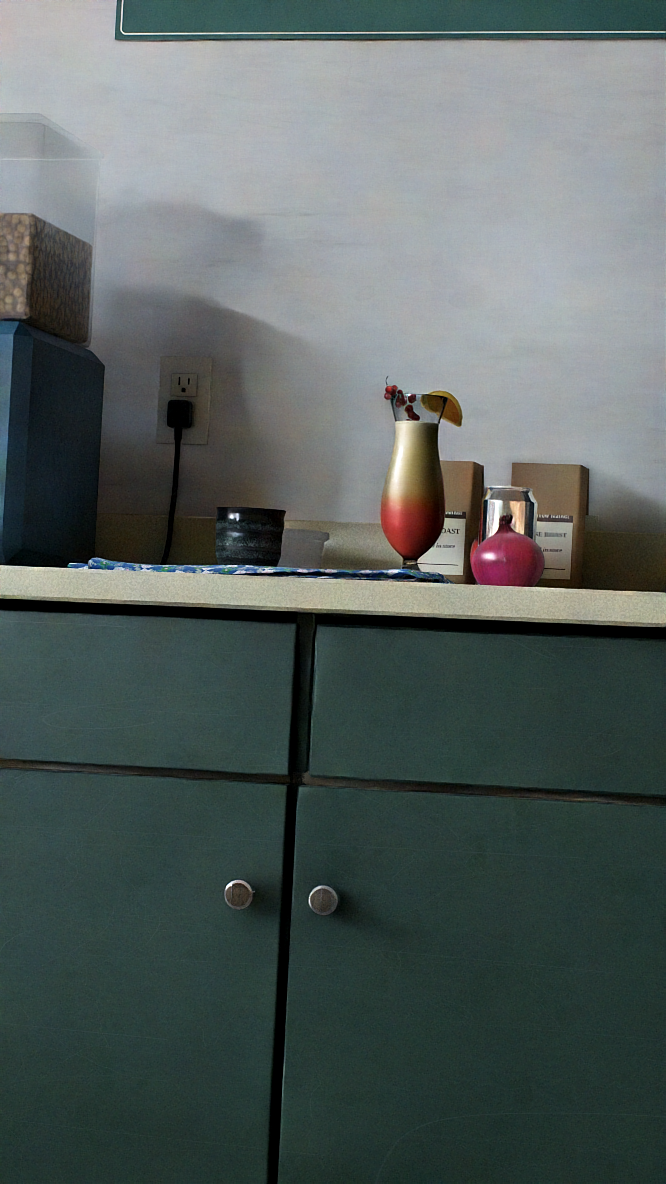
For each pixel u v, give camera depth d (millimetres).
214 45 3712
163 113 3724
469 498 3450
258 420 3674
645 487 3556
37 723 3048
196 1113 2984
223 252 3696
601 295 3580
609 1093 2887
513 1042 2911
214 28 3709
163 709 3016
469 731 2941
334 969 2958
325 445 3652
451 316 3623
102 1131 3006
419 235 3638
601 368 3576
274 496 3664
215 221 3700
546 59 3611
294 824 2995
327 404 3654
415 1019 2936
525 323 3601
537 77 3613
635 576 3529
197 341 3698
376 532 3607
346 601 2953
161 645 3020
